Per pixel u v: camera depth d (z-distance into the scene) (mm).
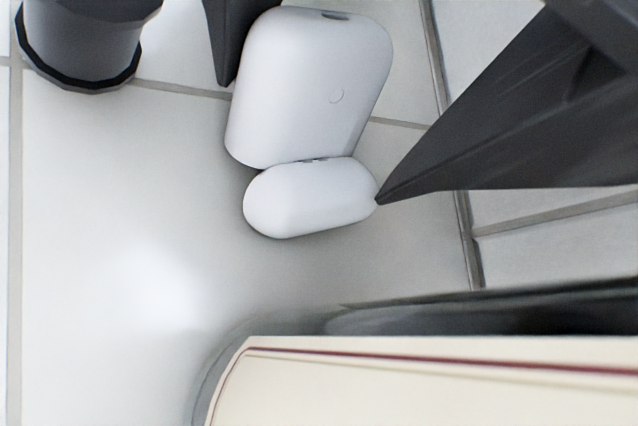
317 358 70
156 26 128
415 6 196
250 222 123
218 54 112
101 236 108
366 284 148
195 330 115
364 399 55
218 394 91
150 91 123
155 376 108
